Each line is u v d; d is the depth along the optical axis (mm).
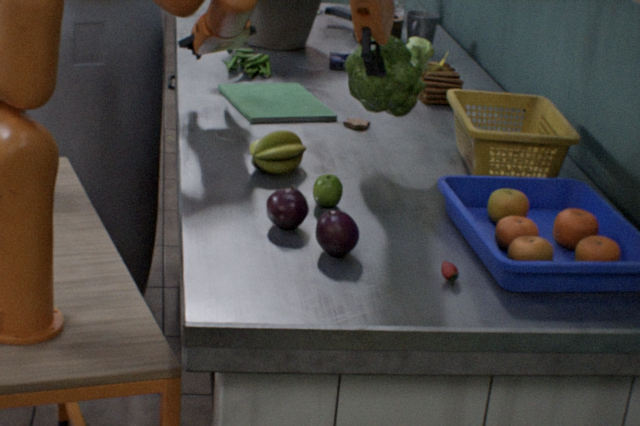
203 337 1388
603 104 2015
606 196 1991
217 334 1388
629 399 1547
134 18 2721
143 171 2888
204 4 3126
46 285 1633
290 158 1904
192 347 1393
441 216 1778
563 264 1512
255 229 1667
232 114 2185
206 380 2855
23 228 1575
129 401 2729
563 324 1458
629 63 1903
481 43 2801
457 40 3027
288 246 1619
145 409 2703
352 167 1957
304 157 1985
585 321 1471
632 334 1459
